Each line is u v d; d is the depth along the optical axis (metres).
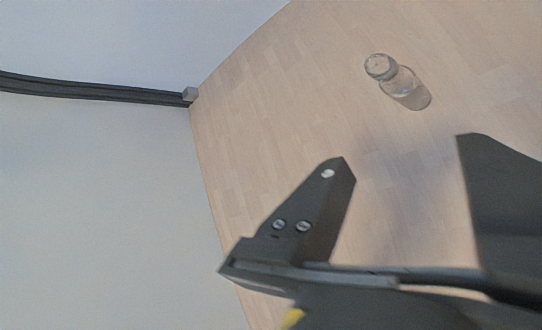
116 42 0.427
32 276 0.339
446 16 0.235
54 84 0.467
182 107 0.733
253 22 0.477
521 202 0.059
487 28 0.210
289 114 0.446
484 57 0.213
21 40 0.355
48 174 0.424
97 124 0.542
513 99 0.198
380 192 0.324
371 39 0.314
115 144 0.557
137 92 0.618
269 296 0.493
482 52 0.214
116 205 0.503
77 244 0.409
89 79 0.514
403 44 0.279
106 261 0.432
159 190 0.587
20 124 0.417
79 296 0.367
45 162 0.428
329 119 0.384
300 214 0.119
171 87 0.667
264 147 0.496
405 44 0.277
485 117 0.217
